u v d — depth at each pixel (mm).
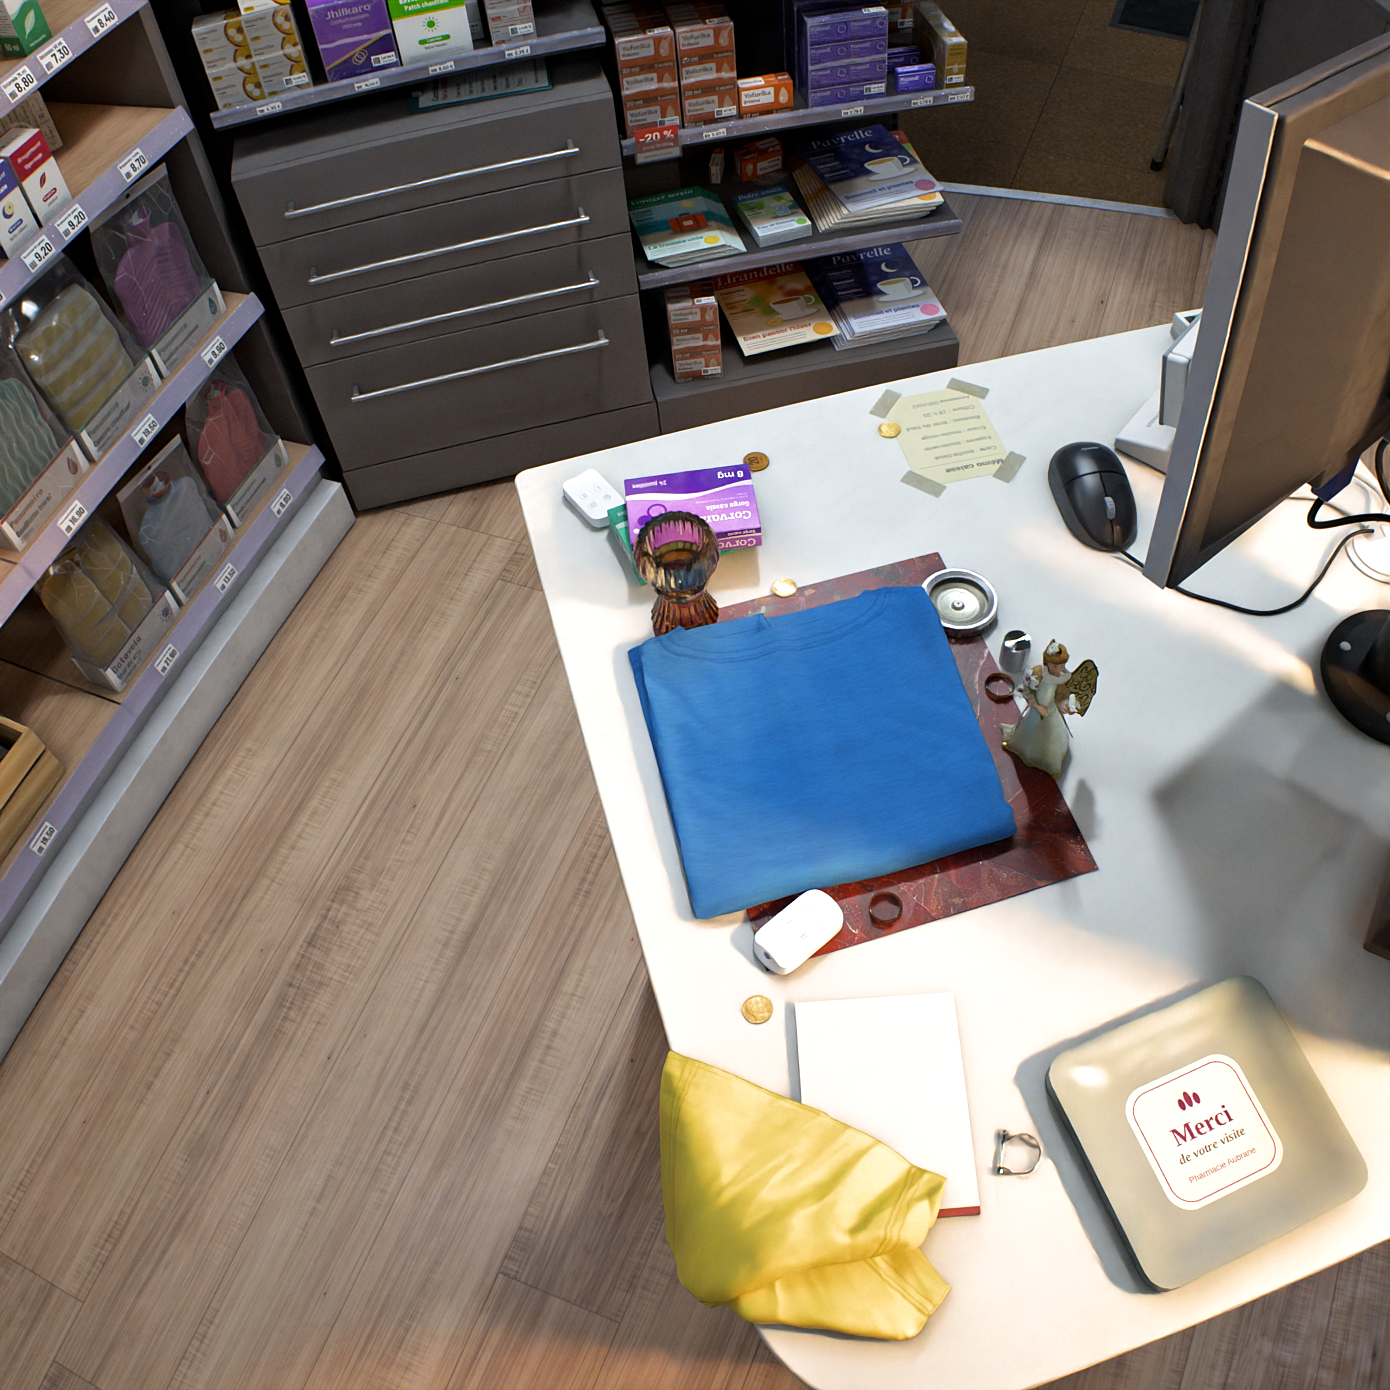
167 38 1960
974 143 3089
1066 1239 694
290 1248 1678
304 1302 1634
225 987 1909
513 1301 1629
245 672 2235
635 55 1859
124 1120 1790
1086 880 821
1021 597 956
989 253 2818
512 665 2226
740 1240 691
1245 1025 749
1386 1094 724
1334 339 637
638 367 2315
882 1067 755
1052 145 3075
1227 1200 694
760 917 820
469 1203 1707
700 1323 1602
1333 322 628
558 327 2195
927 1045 761
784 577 979
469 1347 1595
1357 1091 727
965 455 1042
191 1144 1767
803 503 1021
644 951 813
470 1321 1615
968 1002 780
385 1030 1859
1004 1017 773
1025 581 964
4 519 1646
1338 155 545
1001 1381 652
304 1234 1689
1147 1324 663
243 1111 1794
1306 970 774
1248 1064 739
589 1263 1654
